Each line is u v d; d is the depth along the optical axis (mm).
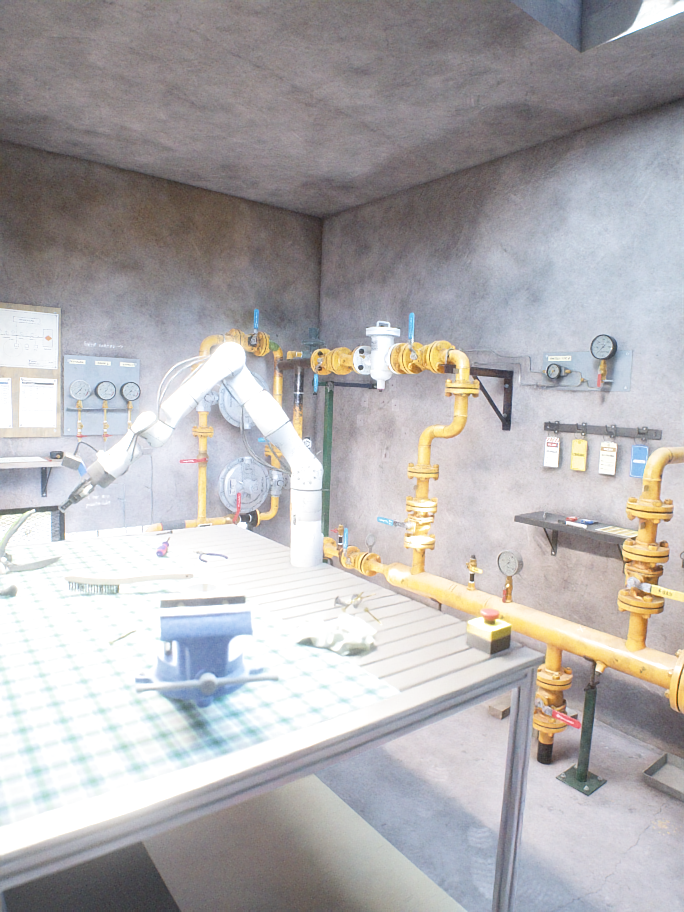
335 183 3460
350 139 2845
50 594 1467
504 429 3010
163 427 1718
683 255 2300
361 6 1827
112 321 3355
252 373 3678
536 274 2839
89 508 3376
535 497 2884
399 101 2447
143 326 3469
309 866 1485
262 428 1804
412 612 1462
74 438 3288
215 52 2115
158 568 1734
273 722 935
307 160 3126
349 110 2546
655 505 1942
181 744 862
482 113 2516
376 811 2034
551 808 2066
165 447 3627
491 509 3096
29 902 1055
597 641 2131
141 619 1338
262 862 1491
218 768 811
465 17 1858
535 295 2848
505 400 3000
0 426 3031
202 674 889
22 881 648
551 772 2282
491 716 2703
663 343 2378
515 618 2401
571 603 2742
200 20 1920
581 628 2210
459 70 2182
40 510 3204
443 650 1241
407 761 2338
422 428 3472
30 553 1822
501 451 3036
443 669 1151
